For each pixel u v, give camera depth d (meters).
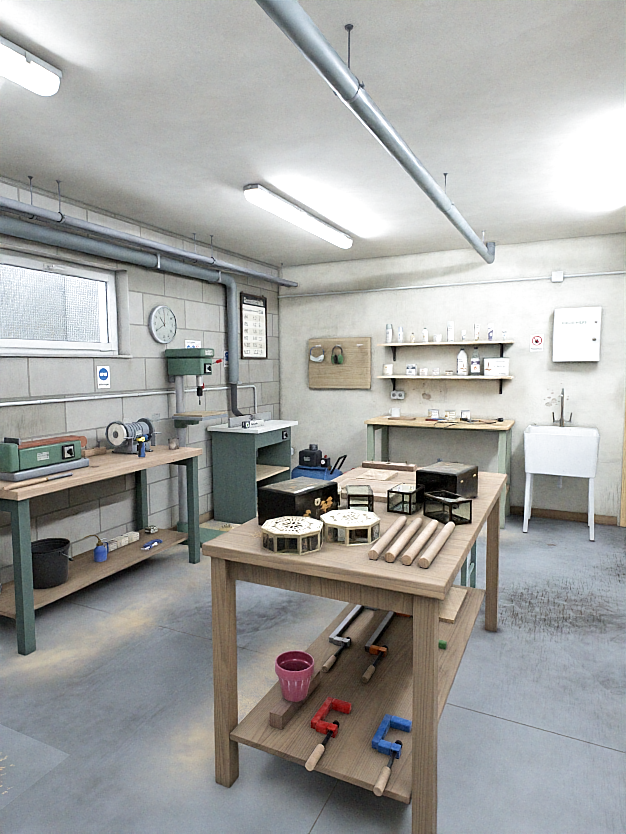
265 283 5.756
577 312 4.595
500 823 1.690
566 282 4.749
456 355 5.216
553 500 4.939
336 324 5.743
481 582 3.521
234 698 1.839
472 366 5.018
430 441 5.397
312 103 2.241
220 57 1.905
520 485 5.055
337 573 1.561
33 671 2.540
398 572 1.519
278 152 2.753
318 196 3.477
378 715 1.897
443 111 2.323
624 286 4.560
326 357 5.782
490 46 1.853
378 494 2.318
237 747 1.867
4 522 3.167
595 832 1.659
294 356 5.997
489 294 5.038
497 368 4.833
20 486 2.649
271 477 5.416
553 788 1.827
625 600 3.251
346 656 2.277
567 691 2.358
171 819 1.712
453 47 1.856
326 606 3.186
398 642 2.388
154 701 2.305
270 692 2.032
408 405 5.467
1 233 3.096
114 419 3.902
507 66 1.979
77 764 1.950
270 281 5.544
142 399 4.151
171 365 4.298
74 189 3.317
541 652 2.672
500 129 2.507
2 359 3.123
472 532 1.873
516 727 2.128
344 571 1.550
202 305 4.787
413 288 5.348
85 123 2.417
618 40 1.831
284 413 6.113
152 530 3.954
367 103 1.820
